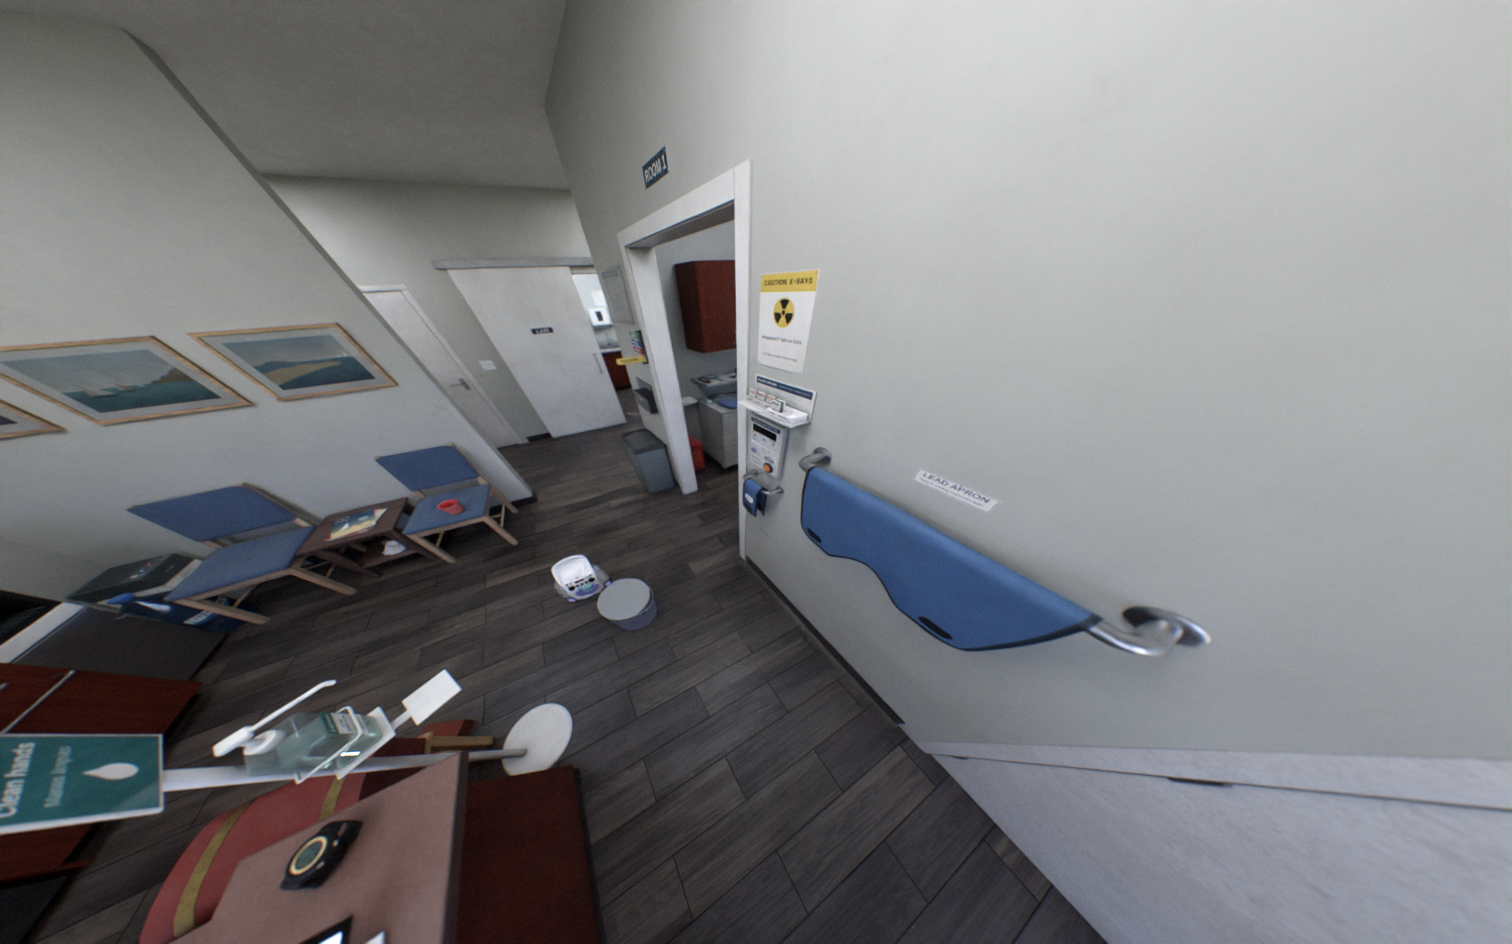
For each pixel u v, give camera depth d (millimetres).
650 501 2621
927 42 354
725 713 1298
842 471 817
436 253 2419
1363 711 315
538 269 2716
